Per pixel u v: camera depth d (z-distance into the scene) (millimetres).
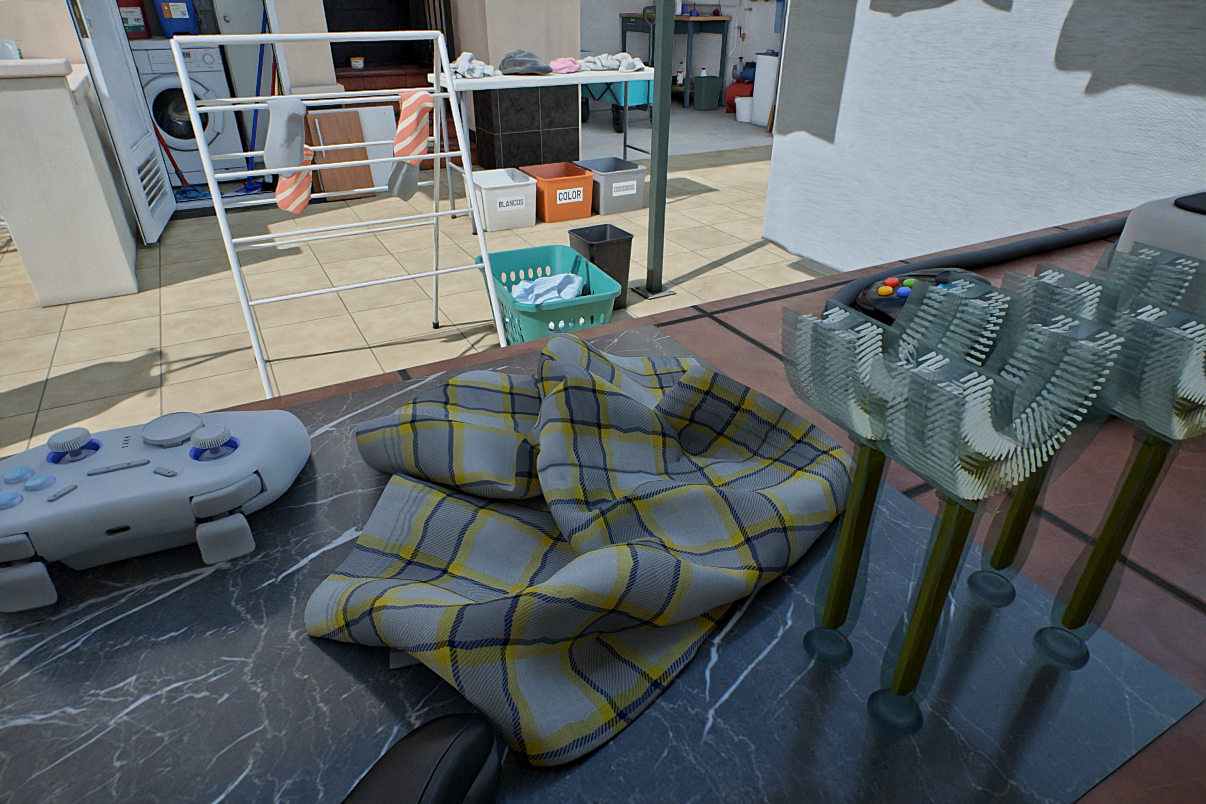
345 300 2935
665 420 403
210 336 2627
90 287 2902
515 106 4784
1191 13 1375
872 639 293
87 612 305
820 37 2164
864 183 2156
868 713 263
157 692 270
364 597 277
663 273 3226
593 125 6760
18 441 2014
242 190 4484
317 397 468
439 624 246
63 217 2757
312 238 2173
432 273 1909
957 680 276
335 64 5571
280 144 1734
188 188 4341
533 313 2249
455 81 3343
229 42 1656
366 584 294
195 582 321
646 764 246
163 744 252
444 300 2938
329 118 4222
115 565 330
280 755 248
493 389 447
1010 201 1777
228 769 244
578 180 3872
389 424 366
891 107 2010
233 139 4579
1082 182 1615
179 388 2284
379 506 347
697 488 336
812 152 2298
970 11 1751
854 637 294
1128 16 1467
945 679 276
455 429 365
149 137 3732
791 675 278
